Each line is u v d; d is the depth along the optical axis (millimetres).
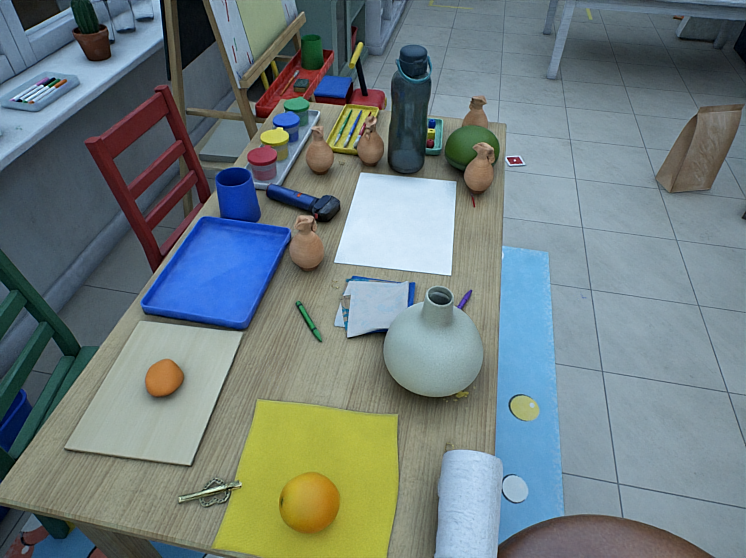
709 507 1189
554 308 1624
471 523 540
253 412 712
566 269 1753
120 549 798
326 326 823
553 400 1384
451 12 3606
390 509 619
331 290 881
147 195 1950
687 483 1229
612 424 1337
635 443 1300
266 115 1487
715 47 3189
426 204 1057
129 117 1165
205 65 2254
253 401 724
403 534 601
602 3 2555
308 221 849
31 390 1383
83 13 1368
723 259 1802
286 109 1237
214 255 935
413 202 1061
